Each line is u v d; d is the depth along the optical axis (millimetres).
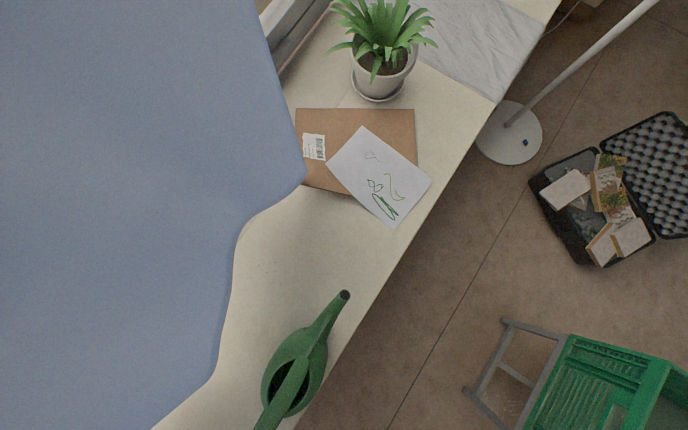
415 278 1389
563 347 949
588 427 749
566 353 927
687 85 1566
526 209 1448
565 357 924
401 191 652
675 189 1160
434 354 1331
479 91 698
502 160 1475
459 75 705
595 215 1312
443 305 1368
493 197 1458
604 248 1232
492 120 1499
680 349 1338
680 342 1343
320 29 727
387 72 606
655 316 1362
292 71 707
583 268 1399
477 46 718
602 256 1231
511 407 1294
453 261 1403
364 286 621
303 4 648
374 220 645
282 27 630
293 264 628
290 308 613
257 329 605
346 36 724
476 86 700
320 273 625
